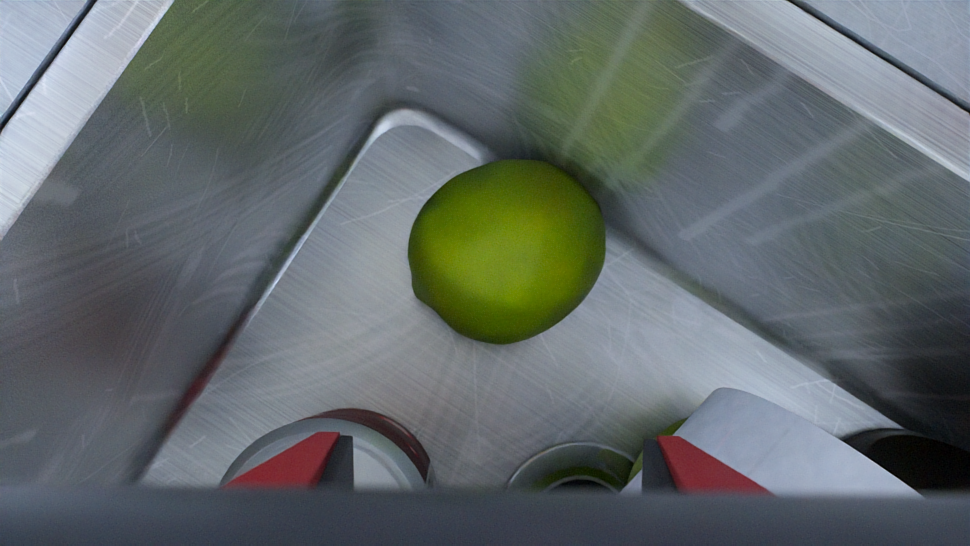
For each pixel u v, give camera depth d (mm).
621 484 366
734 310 375
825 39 182
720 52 192
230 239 303
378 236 375
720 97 211
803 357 375
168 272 267
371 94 354
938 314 255
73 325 227
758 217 268
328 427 279
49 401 241
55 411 250
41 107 174
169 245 255
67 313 219
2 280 182
